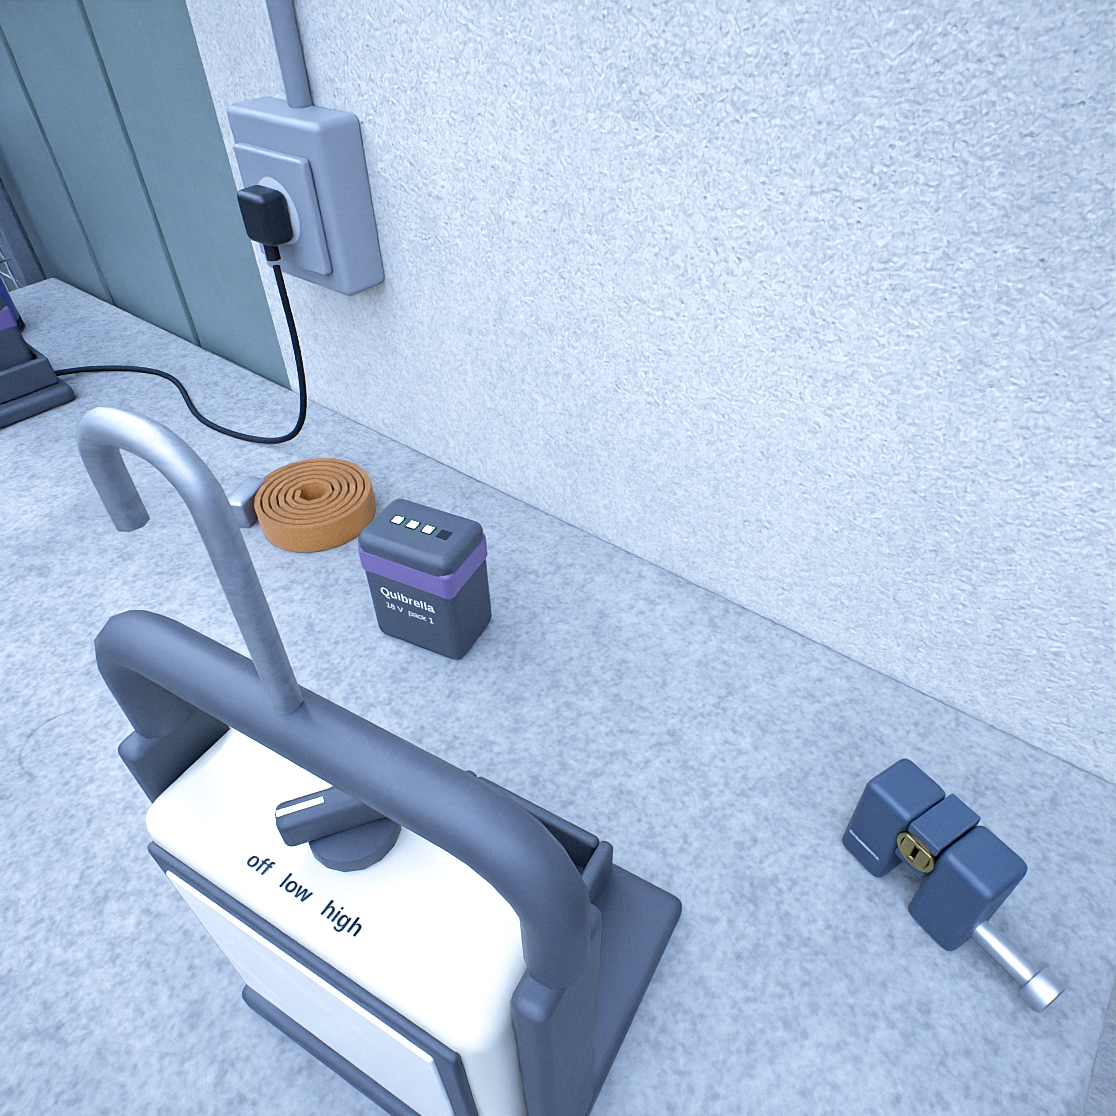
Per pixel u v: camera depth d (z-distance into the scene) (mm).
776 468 501
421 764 187
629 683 531
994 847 372
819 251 409
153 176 804
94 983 395
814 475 486
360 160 578
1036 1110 347
